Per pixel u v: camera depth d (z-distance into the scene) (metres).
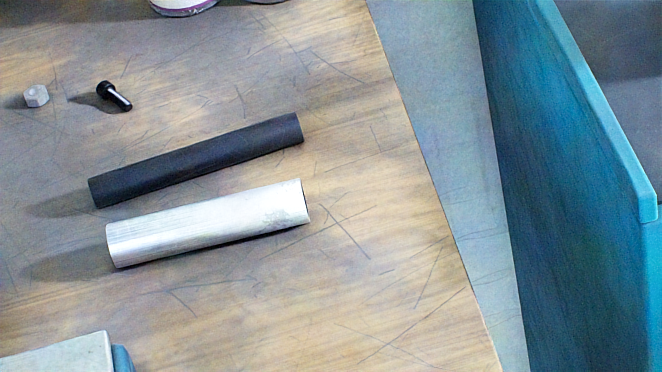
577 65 0.991
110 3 1.251
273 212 1.004
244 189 1.059
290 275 0.992
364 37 1.156
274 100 1.122
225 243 1.024
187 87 1.153
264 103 1.122
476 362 0.911
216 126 1.113
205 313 0.982
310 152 1.074
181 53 1.184
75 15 1.249
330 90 1.118
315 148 1.076
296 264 0.998
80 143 1.129
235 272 1.003
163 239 1.006
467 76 1.464
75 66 1.199
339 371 0.926
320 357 0.937
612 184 0.958
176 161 1.063
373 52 1.141
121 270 1.025
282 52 1.161
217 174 1.076
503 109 1.345
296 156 1.074
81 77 1.187
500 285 1.658
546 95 1.108
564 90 1.033
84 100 1.165
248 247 1.018
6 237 1.070
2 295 1.029
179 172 1.064
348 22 1.173
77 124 1.146
